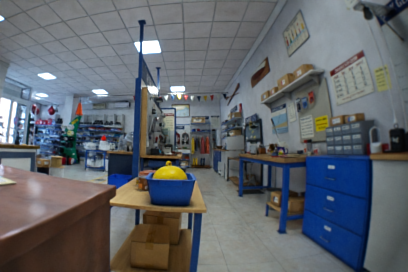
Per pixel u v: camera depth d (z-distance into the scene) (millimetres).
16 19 3182
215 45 4130
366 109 1071
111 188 433
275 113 3113
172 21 3395
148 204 949
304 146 1990
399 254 367
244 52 4291
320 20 1618
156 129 4071
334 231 932
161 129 4975
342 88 1393
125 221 2160
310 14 1789
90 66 5653
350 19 1143
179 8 3009
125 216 2337
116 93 8634
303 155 1830
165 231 1137
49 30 3678
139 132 2916
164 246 962
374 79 963
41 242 189
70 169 6322
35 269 177
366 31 978
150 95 3394
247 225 1846
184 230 1516
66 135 8332
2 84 5202
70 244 262
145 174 1589
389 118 815
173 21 3393
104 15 3271
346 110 1345
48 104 11234
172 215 1355
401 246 373
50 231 209
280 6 2483
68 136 8296
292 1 2141
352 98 1250
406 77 636
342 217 890
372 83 986
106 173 6099
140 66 3243
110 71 6034
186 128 8989
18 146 1854
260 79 3792
